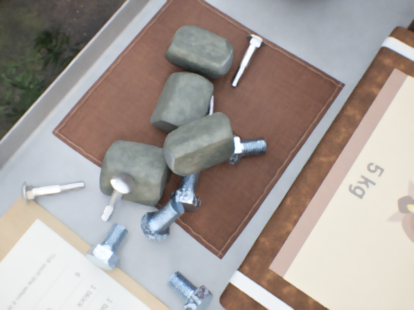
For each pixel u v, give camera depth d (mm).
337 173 398
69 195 523
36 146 542
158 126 517
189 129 464
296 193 394
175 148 442
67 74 536
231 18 583
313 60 563
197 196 495
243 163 526
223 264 495
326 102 545
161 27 583
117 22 561
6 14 1449
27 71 1386
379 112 413
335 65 560
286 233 384
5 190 528
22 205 519
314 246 380
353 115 413
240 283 373
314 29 575
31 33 1425
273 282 373
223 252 498
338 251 378
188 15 587
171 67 566
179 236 505
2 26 1436
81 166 533
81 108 554
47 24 1433
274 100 548
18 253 503
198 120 478
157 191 485
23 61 1397
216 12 586
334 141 407
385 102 415
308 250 379
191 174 479
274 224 387
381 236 381
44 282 493
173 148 442
